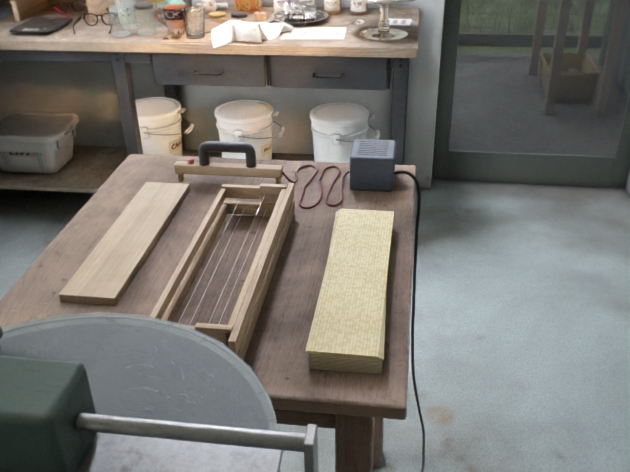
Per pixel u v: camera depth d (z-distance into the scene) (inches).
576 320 97.43
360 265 45.91
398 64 98.85
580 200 127.70
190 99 130.60
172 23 102.28
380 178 56.95
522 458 76.70
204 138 134.22
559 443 78.43
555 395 84.93
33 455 21.35
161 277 47.31
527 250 113.38
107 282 45.86
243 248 50.31
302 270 47.70
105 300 44.54
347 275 44.93
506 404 83.80
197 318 43.31
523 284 105.18
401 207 55.14
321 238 51.30
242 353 39.14
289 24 108.60
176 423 21.89
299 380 38.32
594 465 75.68
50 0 122.82
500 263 110.25
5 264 112.96
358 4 111.74
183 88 129.69
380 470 75.69
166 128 117.08
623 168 129.16
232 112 116.27
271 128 118.17
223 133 115.92
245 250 50.07
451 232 118.79
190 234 52.18
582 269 108.32
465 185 133.85
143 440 23.98
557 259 110.91
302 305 44.25
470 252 113.21
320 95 126.65
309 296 45.07
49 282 47.07
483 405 83.73
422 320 98.14
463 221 121.94
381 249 47.56
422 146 128.80
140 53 103.57
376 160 56.20
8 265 112.68
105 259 48.30
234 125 113.75
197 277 47.22
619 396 84.56
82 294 44.74
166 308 41.29
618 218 121.74
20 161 123.18
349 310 41.72
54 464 21.50
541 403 83.82
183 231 52.59
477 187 133.02
